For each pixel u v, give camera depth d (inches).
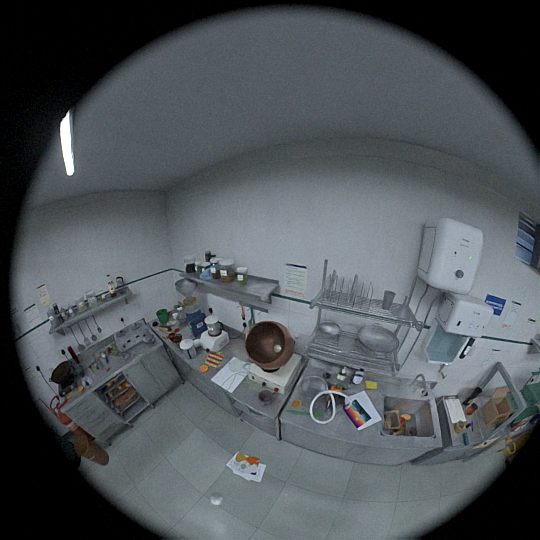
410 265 31.09
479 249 14.86
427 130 13.39
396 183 26.22
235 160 39.91
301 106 16.98
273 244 44.81
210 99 12.32
